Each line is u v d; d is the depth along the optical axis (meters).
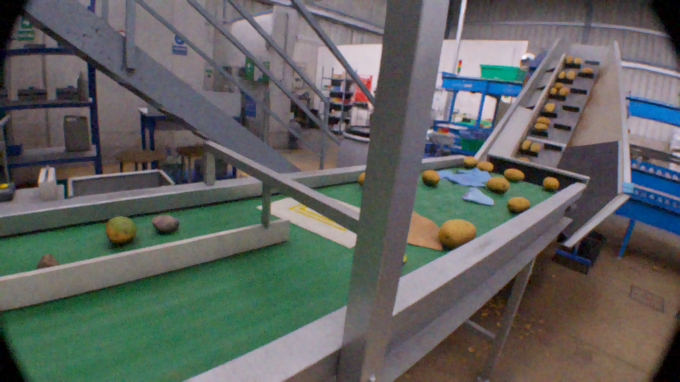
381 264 0.313
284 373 0.338
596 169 1.982
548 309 1.966
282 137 5.709
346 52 8.731
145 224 0.738
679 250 3.146
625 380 1.364
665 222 2.493
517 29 11.389
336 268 0.652
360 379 0.360
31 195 0.714
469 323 1.408
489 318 1.843
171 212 0.822
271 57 5.179
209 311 0.488
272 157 2.364
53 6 1.254
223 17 7.294
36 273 0.417
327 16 9.330
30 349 0.346
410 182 0.303
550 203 1.127
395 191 0.290
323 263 0.666
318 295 0.561
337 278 0.618
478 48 9.074
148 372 0.364
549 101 2.677
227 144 2.100
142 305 0.476
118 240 0.614
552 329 1.772
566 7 9.975
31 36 2.473
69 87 2.219
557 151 2.370
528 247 1.180
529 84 2.695
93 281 0.479
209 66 4.505
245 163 0.699
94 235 0.655
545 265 2.568
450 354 1.543
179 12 4.006
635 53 8.660
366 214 0.318
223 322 0.469
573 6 9.800
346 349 0.371
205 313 0.482
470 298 0.828
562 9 10.086
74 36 1.368
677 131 6.973
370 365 0.362
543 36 10.732
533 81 2.724
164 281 0.543
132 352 0.388
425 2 0.243
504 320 1.272
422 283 0.542
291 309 0.517
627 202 2.738
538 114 2.687
